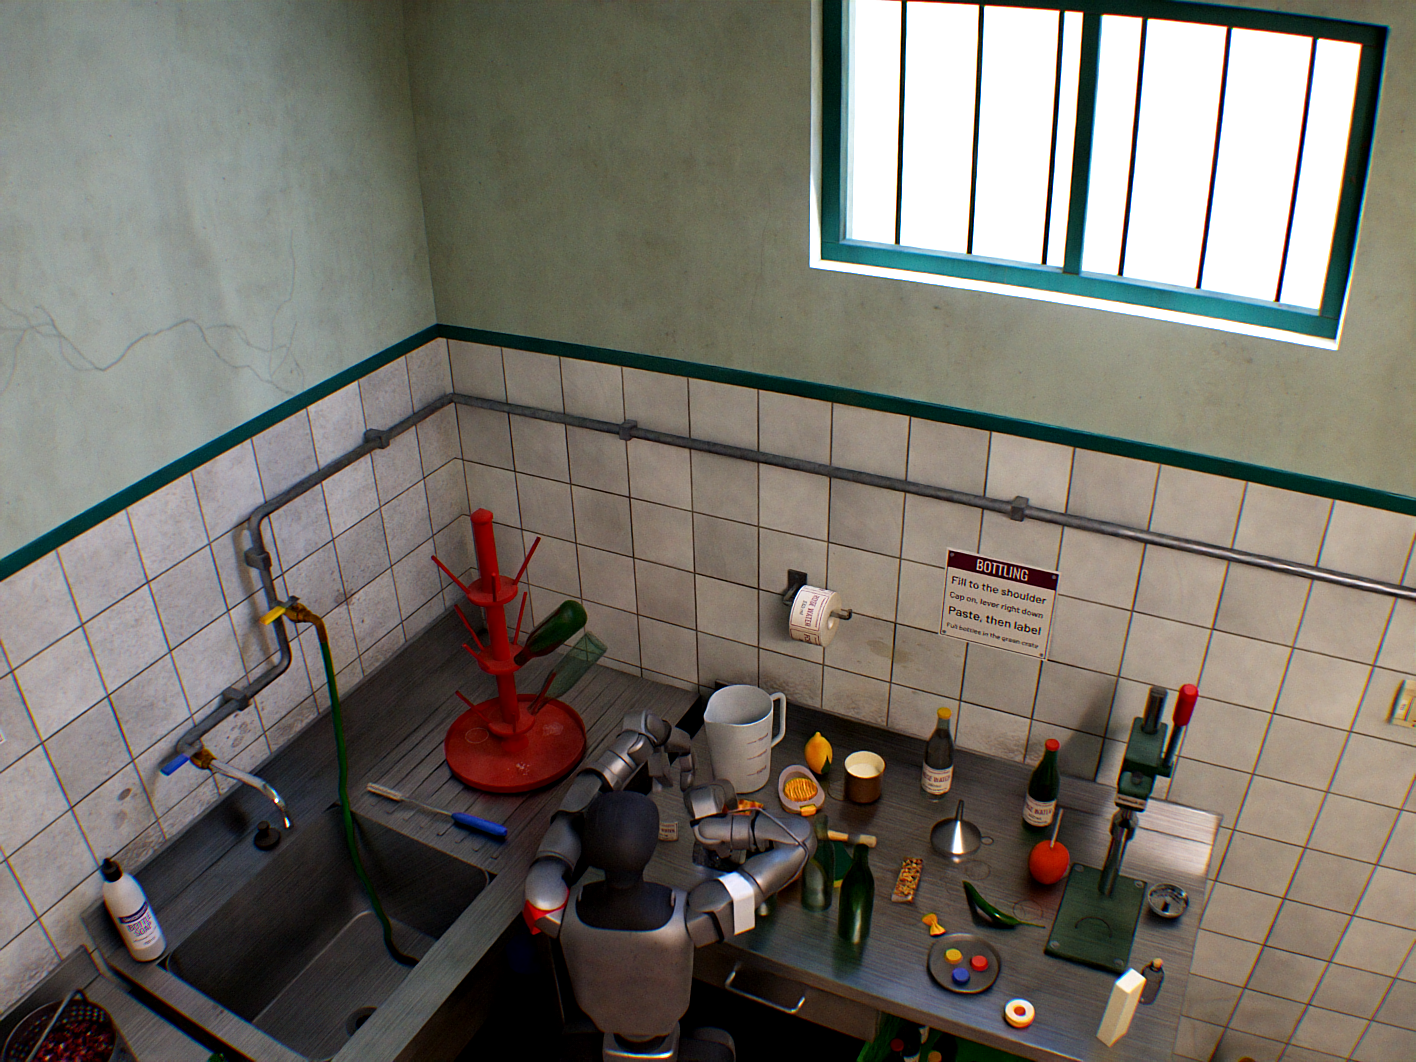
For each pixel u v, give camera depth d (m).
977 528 2.027
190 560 1.917
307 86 1.923
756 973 1.953
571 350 2.272
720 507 2.281
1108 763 2.118
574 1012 2.539
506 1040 2.465
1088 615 1.997
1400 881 1.912
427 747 2.394
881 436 2.035
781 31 1.774
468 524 2.655
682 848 2.142
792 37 1.771
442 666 2.650
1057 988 1.800
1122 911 1.926
